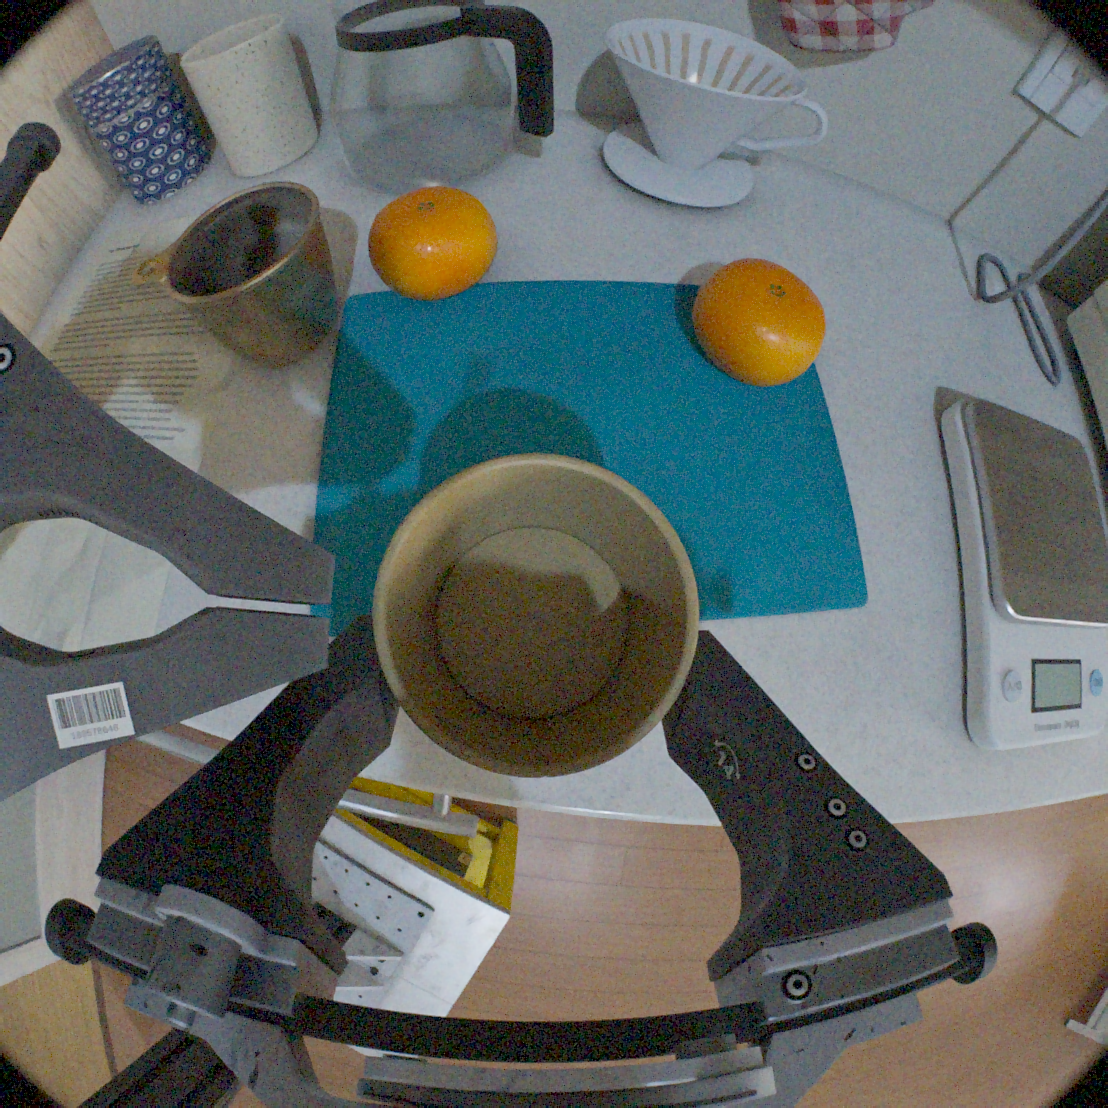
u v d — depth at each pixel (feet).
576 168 0.901
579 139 0.932
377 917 1.718
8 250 0.626
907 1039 2.746
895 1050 2.721
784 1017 0.179
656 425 0.748
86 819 2.817
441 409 0.742
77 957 0.169
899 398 0.795
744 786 0.326
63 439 0.186
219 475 0.711
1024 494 0.663
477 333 0.777
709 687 0.366
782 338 0.640
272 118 0.764
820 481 0.739
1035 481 0.672
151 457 0.220
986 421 0.693
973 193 0.850
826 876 0.237
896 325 0.841
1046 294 0.946
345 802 0.809
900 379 0.806
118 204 0.895
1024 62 0.449
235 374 0.755
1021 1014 2.685
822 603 0.694
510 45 0.798
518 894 3.141
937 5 0.440
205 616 0.238
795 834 0.263
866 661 0.680
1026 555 0.636
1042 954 2.873
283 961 0.185
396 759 0.628
